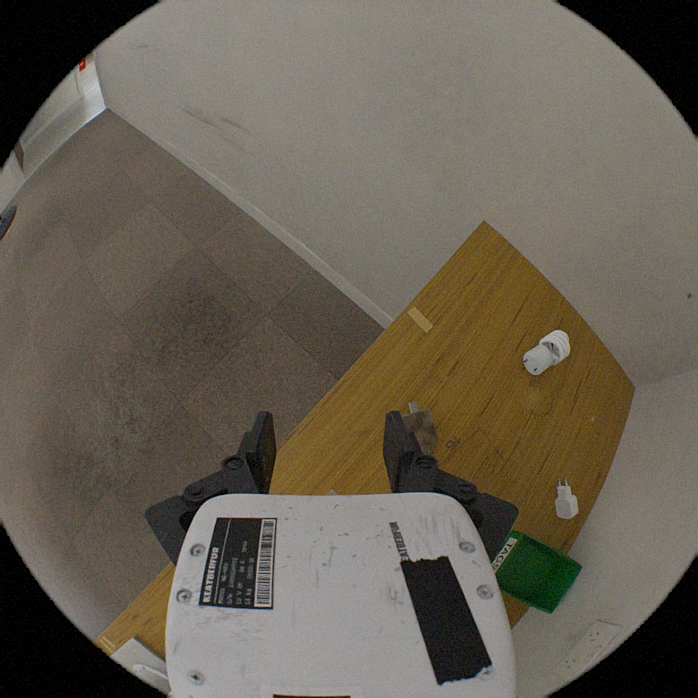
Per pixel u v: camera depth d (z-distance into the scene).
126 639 0.238
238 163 1.090
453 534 0.086
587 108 0.275
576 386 0.529
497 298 0.550
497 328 0.531
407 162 0.625
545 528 0.435
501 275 0.569
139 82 0.970
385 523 0.091
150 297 1.182
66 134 1.415
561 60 0.234
